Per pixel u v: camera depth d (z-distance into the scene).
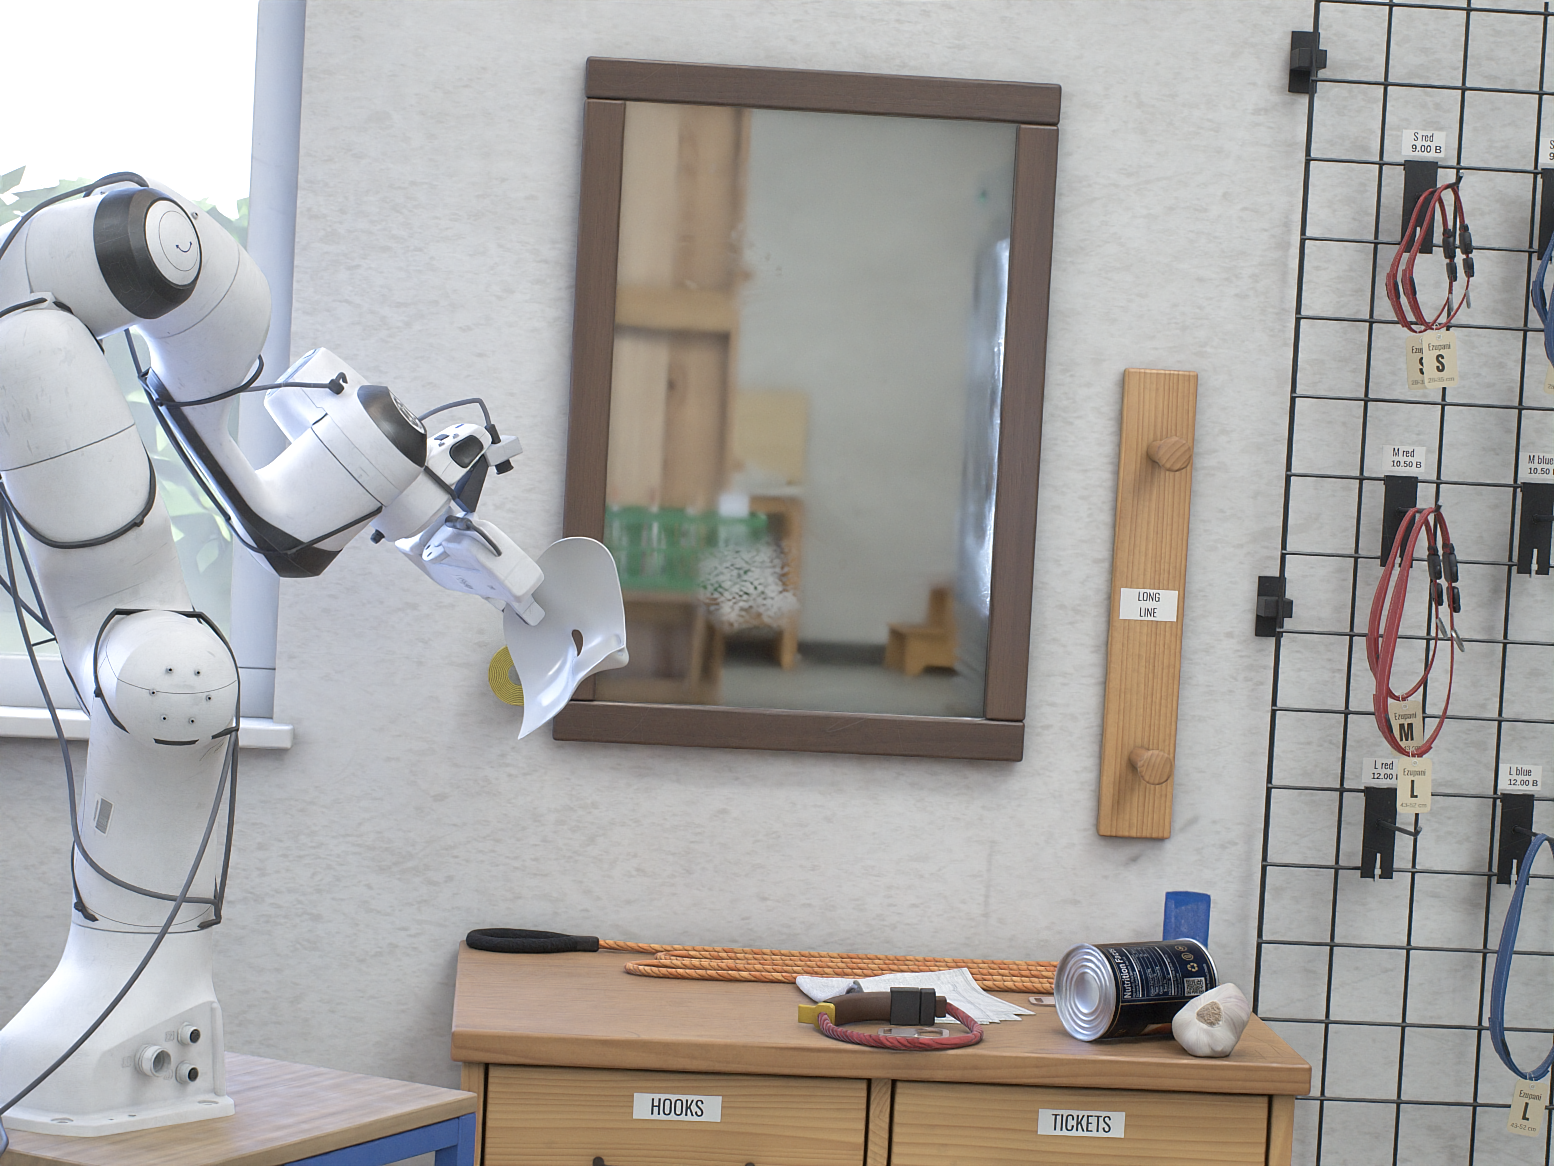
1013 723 3.723
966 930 3.757
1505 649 3.728
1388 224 3.742
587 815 3.724
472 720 3.710
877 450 3.709
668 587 3.703
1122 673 3.733
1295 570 3.757
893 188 3.694
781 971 3.596
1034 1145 3.287
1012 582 3.714
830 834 3.741
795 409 3.701
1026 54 3.706
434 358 3.685
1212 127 3.724
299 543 3.282
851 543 3.713
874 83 3.674
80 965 2.960
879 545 3.715
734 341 3.692
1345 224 3.739
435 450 3.413
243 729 3.665
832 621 3.716
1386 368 3.751
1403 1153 3.802
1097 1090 3.288
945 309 3.705
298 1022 3.717
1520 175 3.748
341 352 3.679
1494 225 3.749
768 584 3.710
